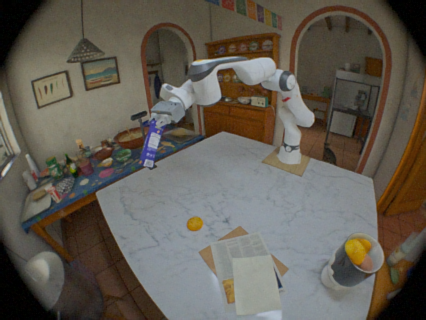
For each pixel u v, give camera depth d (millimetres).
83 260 1049
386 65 1106
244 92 2781
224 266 486
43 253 400
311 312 294
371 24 998
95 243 1248
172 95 558
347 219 584
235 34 2374
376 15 885
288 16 1679
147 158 500
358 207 629
